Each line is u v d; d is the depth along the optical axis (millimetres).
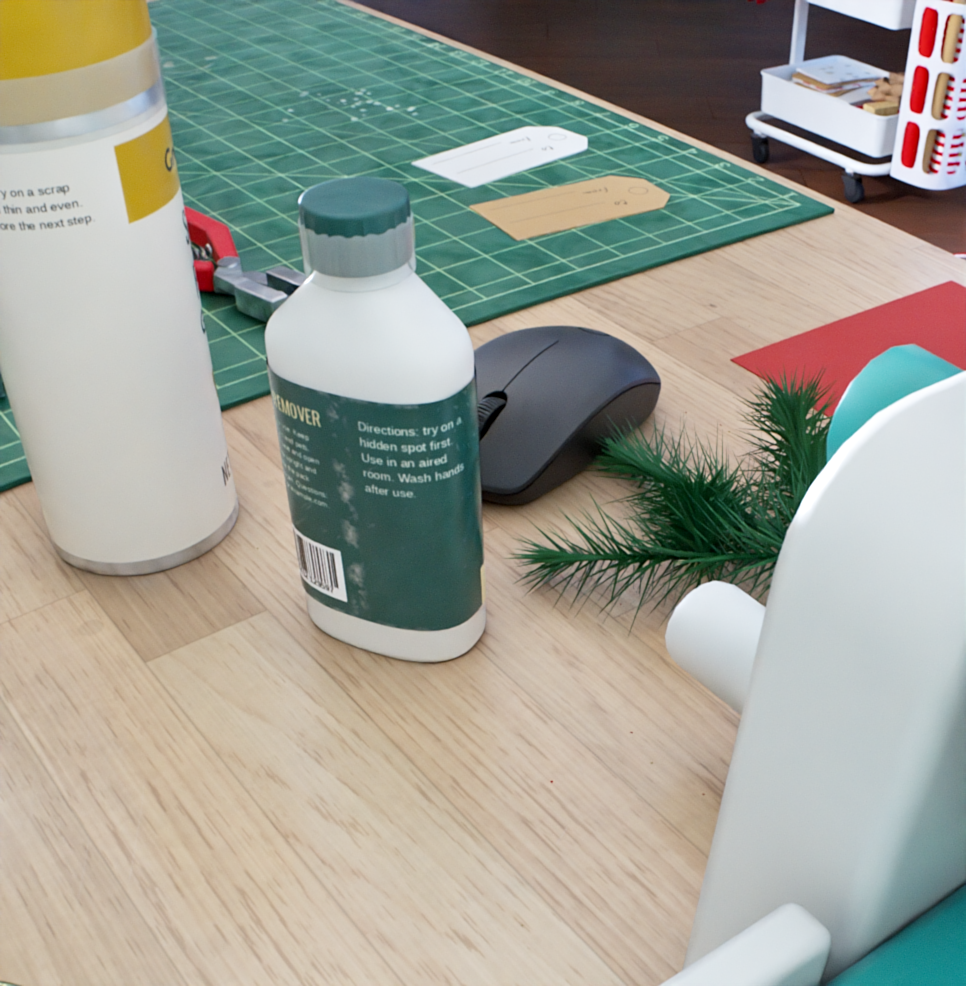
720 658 330
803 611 219
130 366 371
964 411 212
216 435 415
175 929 320
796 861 245
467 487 354
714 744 369
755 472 428
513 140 696
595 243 600
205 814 347
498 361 459
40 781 355
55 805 348
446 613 377
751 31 3935
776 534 395
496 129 711
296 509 369
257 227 612
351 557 368
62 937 317
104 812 347
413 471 342
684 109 3361
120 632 400
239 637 399
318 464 350
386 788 355
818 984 240
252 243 598
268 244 597
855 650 213
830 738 225
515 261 585
